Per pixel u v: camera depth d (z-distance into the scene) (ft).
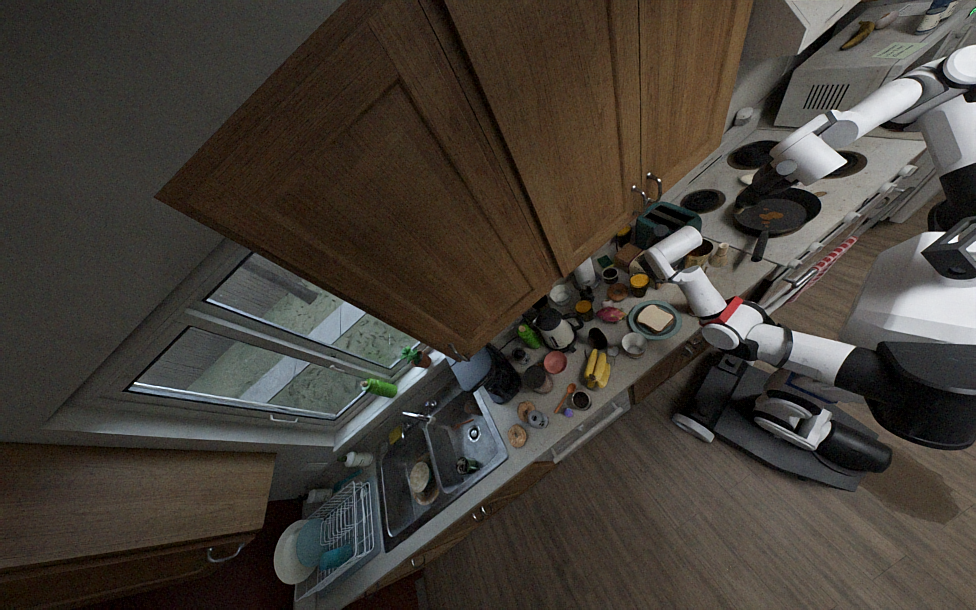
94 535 2.165
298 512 4.737
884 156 2.961
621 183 2.251
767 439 3.814
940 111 1.465
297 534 3.847
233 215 1.165
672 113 2.003
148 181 1.637
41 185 1.445
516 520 5.409
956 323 1.193
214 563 2.979
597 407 3.198
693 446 4.592
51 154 1.399
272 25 1.491
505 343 4.475
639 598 3.977
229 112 1.621
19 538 1.892
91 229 1.643
